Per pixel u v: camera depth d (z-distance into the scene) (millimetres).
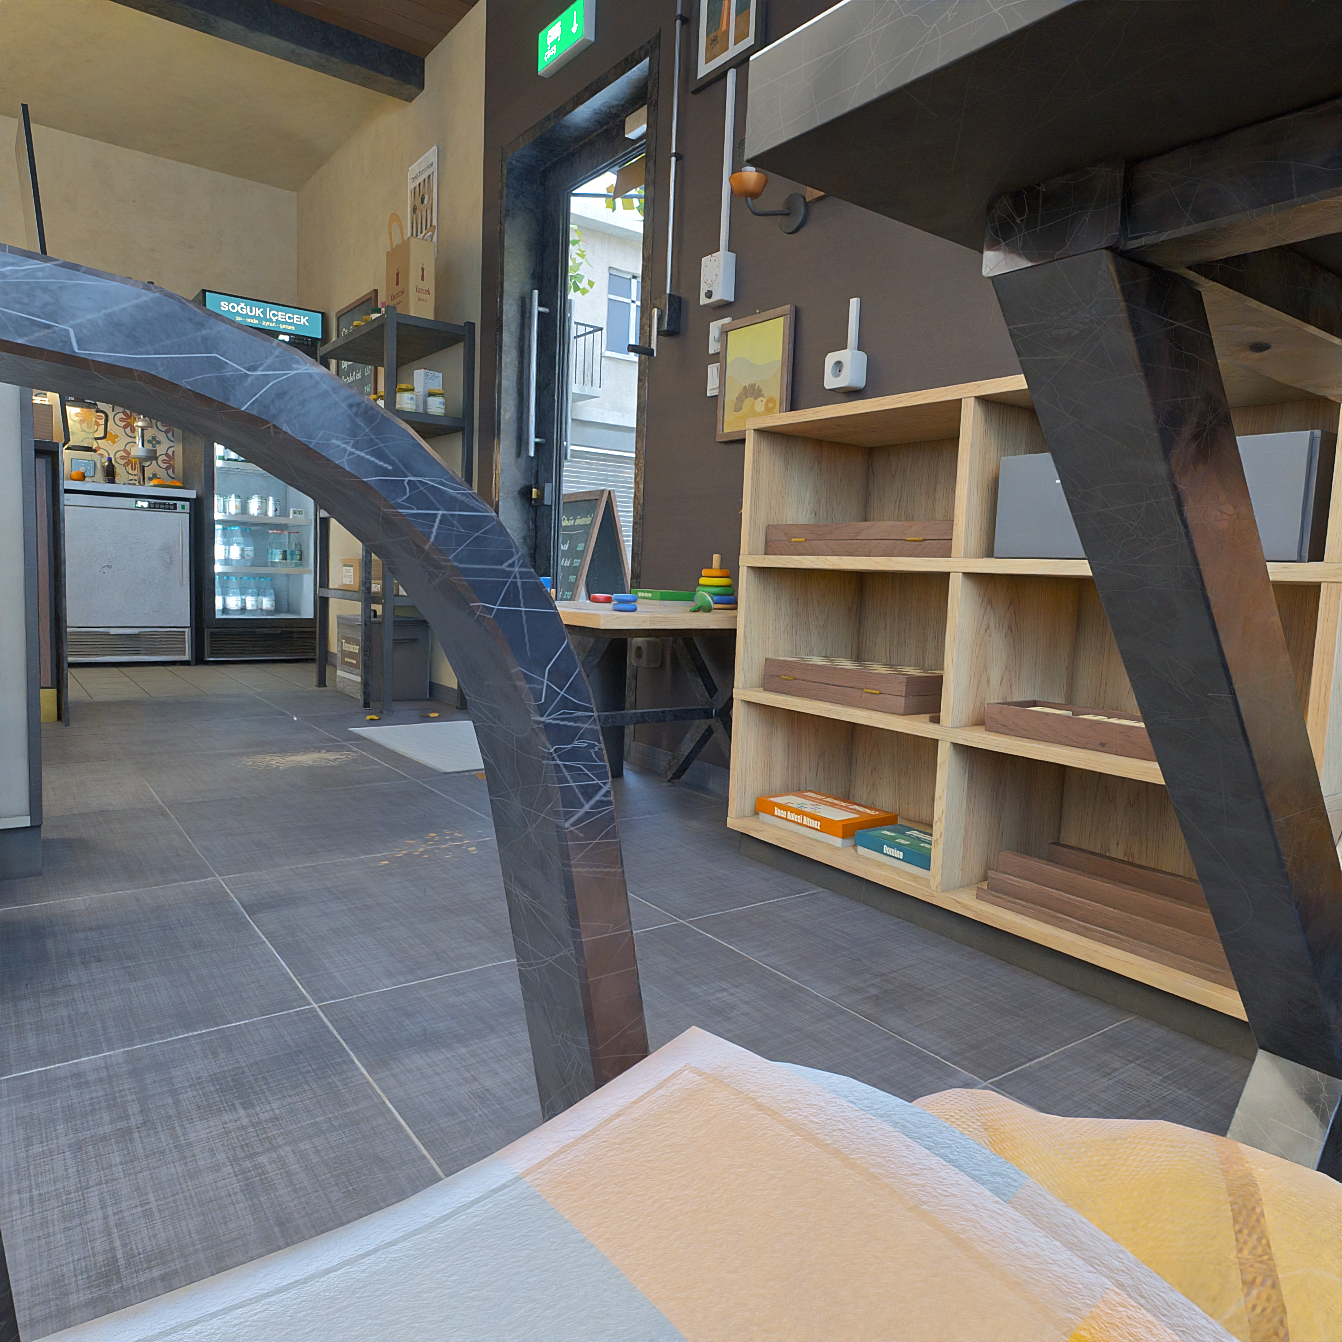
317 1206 879
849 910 1713
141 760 2707
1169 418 307
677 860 1967
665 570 2767
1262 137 249
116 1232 838
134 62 4237
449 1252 129
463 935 1527
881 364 2100
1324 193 239
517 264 3570
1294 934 424
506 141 3500
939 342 1975
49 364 144
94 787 2381
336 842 1999
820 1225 124
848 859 1741
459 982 1356
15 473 1636
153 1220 854
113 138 5026
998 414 1542
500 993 1326
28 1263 800
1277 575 1160
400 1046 1172
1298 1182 162
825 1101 145
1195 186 263
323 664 4363
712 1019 1274
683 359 2675
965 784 1589
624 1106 156
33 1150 947
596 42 2997
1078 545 1394
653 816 2312
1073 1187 175
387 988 1329
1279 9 204
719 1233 126
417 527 175
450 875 1816
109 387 157
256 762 2738
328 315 5232
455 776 2662
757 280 2420
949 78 236
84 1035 1172
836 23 258
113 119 4805
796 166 289
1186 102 244
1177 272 299
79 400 4814
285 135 4890
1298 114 243
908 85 240
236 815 2176
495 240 3591
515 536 3675
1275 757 384
